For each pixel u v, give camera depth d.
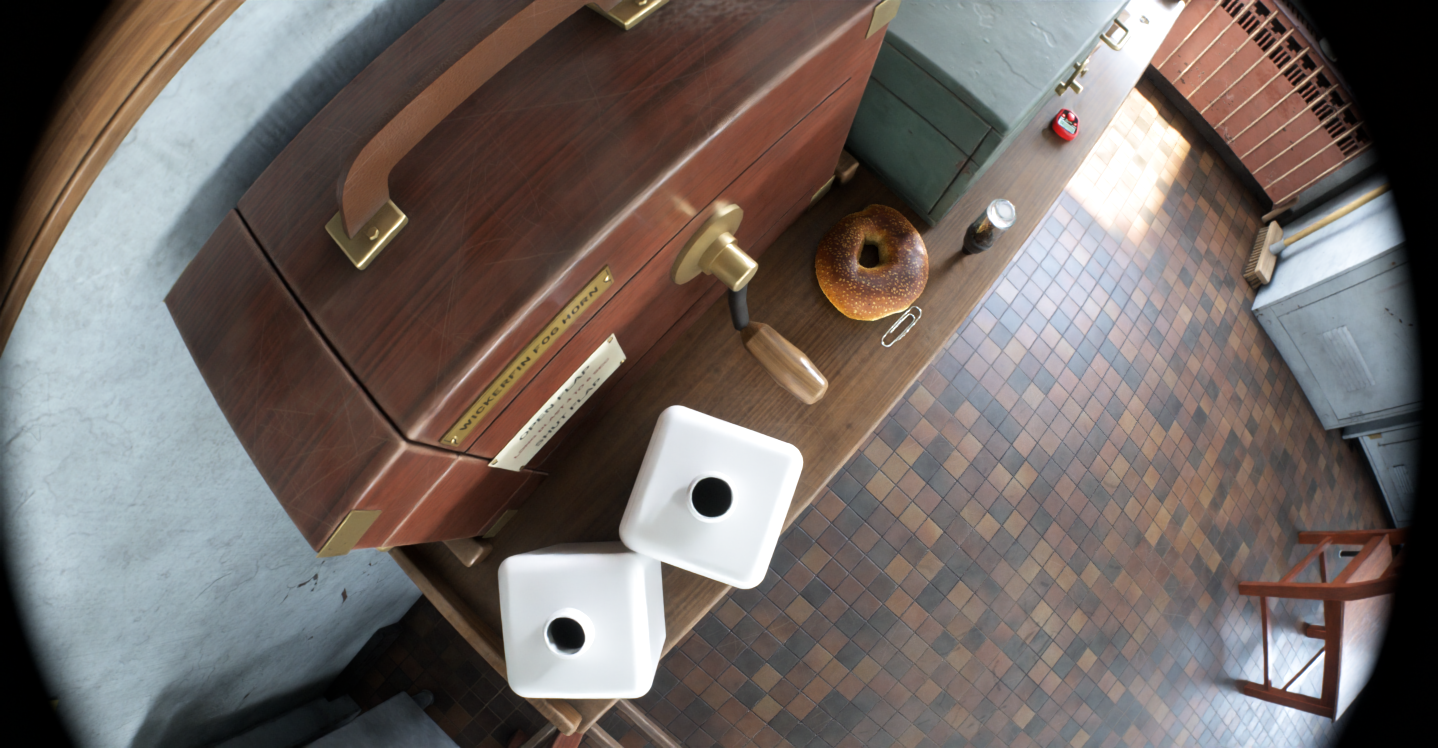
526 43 0.249
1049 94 0.452
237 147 0.280
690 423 0.362
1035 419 1.474
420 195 0.265
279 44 0.253
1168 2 0.610
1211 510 1.432
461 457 0.315
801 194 0.481
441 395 0.251
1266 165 1.363
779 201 0.445
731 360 0.524
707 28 0.278
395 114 0.222
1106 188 1.579
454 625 0.457
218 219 0.304
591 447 0.513
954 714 1.363
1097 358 1.498
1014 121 0.371
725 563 0.351
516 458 0.395
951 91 0.384
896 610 1.406
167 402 0.355
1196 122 1.611
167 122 0.221
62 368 0.239
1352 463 1.445
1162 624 1.385
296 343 0.254
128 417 0.321
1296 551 1.403
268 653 0.821
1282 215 1.518
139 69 0.114
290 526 0.651
